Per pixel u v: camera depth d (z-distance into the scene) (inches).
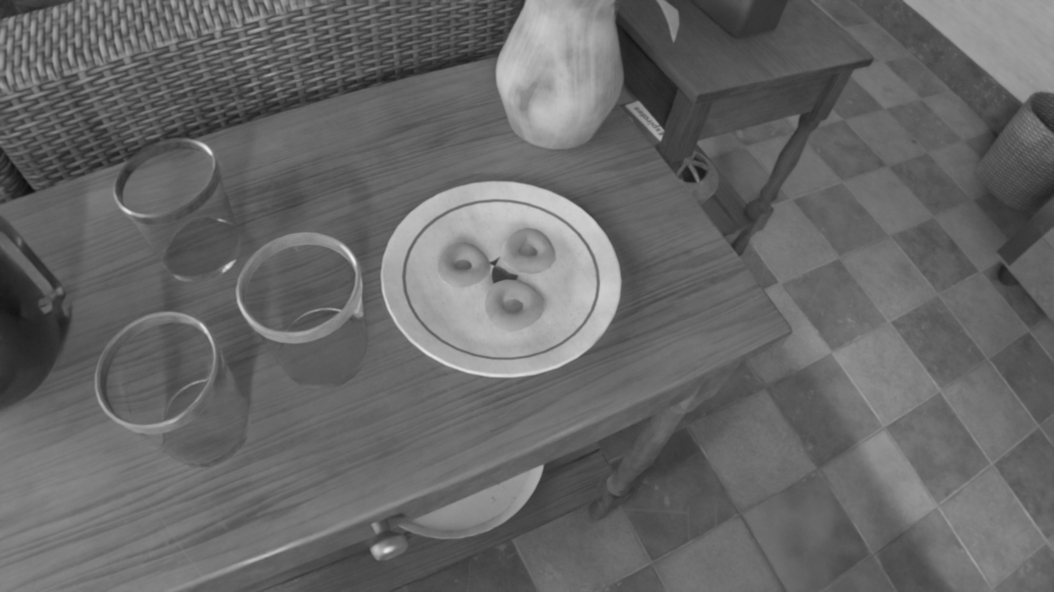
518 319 19.29
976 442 49.97
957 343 55.13
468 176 23.09
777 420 49.58
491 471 18.00
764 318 21.02
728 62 34.76
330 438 17.67
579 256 21.20
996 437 50.29
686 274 21.66
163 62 23.95
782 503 46.05
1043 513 46.85
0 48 22.40
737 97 36.49
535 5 19.67
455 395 18.69
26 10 27.99
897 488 47.25
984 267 60.56
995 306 57.99
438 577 41.52
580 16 19.32
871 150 67.94
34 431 16.74
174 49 23.79
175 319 15.20
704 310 20.97
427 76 25.84
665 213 23.00
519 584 41.74
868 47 79.62
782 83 35.32
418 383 18.78
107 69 22.96
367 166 22.97
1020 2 64.95
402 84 25.47
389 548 18.49
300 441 17.53
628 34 36.44
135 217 16.58
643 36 35.28
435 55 30.48
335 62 28.17
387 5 26.89
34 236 20.25
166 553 15.51
